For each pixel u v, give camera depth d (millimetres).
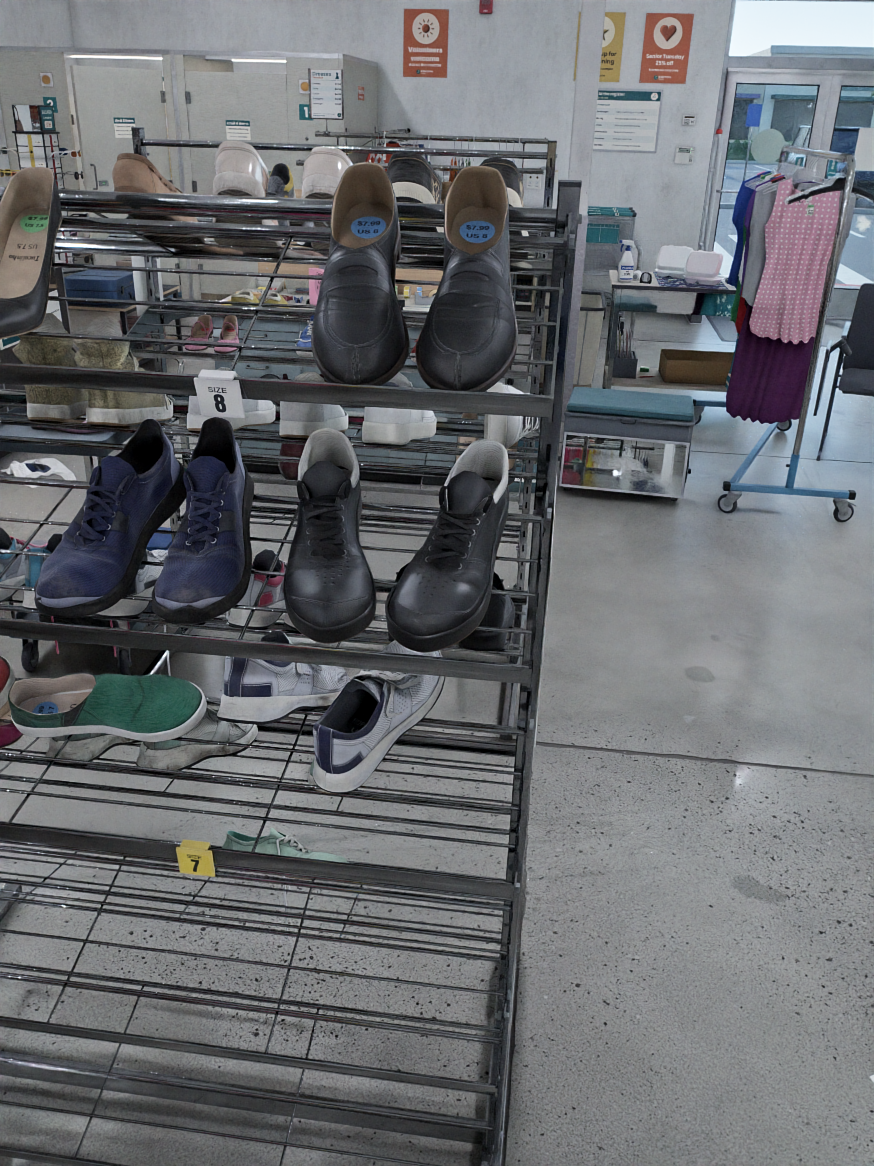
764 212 4842
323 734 1146
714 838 2603
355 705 1260
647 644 3550
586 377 6262
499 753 1826
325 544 1018
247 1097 1803
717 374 6317
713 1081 1946
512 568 4111
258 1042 2000
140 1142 1801
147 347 7133
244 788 2742
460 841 1127
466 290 883
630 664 3417
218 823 2606
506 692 3161
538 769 2857
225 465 1072
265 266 5163
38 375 898
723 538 4465
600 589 3951
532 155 2689
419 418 1433
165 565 1037
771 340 5148
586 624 3677
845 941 2288
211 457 1062
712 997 2132
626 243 5980
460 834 2591
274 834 1949
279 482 2893
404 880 1078
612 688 3271
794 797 2770
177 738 1276
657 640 3579
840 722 3122
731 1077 1955
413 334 4612
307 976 2155
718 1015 2090
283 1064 1243
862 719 3141
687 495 4961
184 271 1016
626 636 3600
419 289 4971
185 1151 1788
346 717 1245
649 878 2460
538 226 1091
